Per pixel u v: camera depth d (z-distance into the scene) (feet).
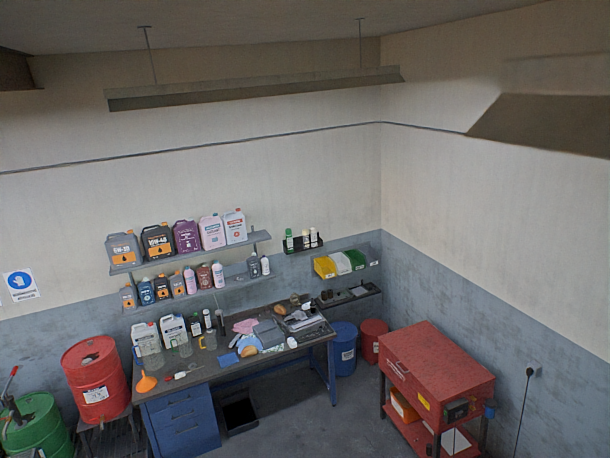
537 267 8.149
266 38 9.114
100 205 10.158
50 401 10.302
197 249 10.895
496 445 10.535
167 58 9.667
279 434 11.951
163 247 10.536
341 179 12.620
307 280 13.382
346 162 12.491
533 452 9.348
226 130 10.755
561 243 7.535
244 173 11.336
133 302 10.689
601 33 6.178
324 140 11.958
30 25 4.852
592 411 7.681
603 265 6.885
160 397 10.183
